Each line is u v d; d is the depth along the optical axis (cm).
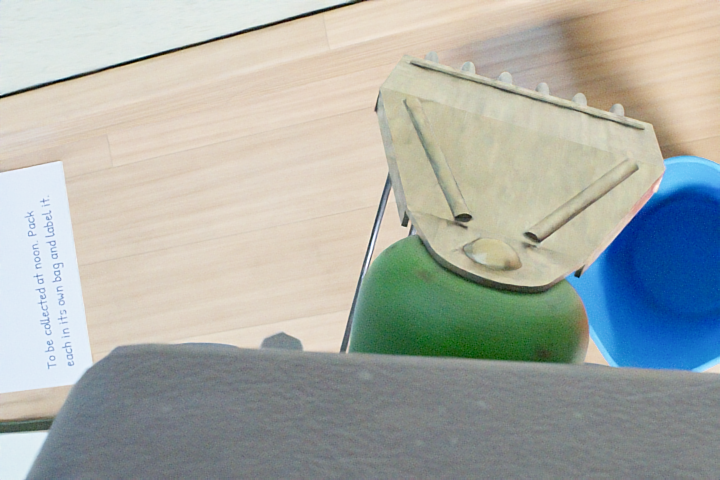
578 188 11.6
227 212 54.0
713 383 5.0
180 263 54.9
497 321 9.5
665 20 47.2
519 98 13.5
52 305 57.2
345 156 52.0
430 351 9.5
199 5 42.2
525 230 10.9
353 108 51.8
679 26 47.1
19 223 57.6
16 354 58.0
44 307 57.3
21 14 39.0
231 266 54.0
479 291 9.6
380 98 12.2
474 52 49.9
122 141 55.6
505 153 11.8
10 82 49.1
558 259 10.6
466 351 9.4
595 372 5.1
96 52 46.5
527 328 9.5
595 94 48.3
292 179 52.9
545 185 11.5
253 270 53.7
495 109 12.7
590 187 11.5
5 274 58.0
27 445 56.9
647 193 11.9
